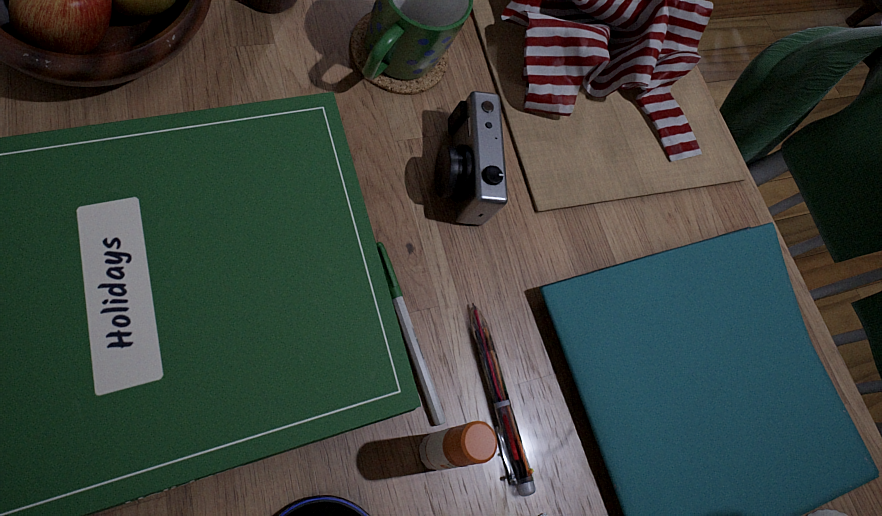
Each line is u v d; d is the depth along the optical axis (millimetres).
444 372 579
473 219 633
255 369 502
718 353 644
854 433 648
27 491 435
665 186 723
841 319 1594
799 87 999
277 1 687
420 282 611
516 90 732
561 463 569
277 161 582
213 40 672
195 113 583
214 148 573
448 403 568
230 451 473
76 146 545
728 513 582
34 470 441
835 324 1584
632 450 571
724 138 775
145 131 565
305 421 494
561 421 585
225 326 510
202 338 502
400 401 517
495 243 647
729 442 610
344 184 588
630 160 727
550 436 577
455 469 546
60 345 477
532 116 721
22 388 460
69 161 538
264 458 493
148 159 554
